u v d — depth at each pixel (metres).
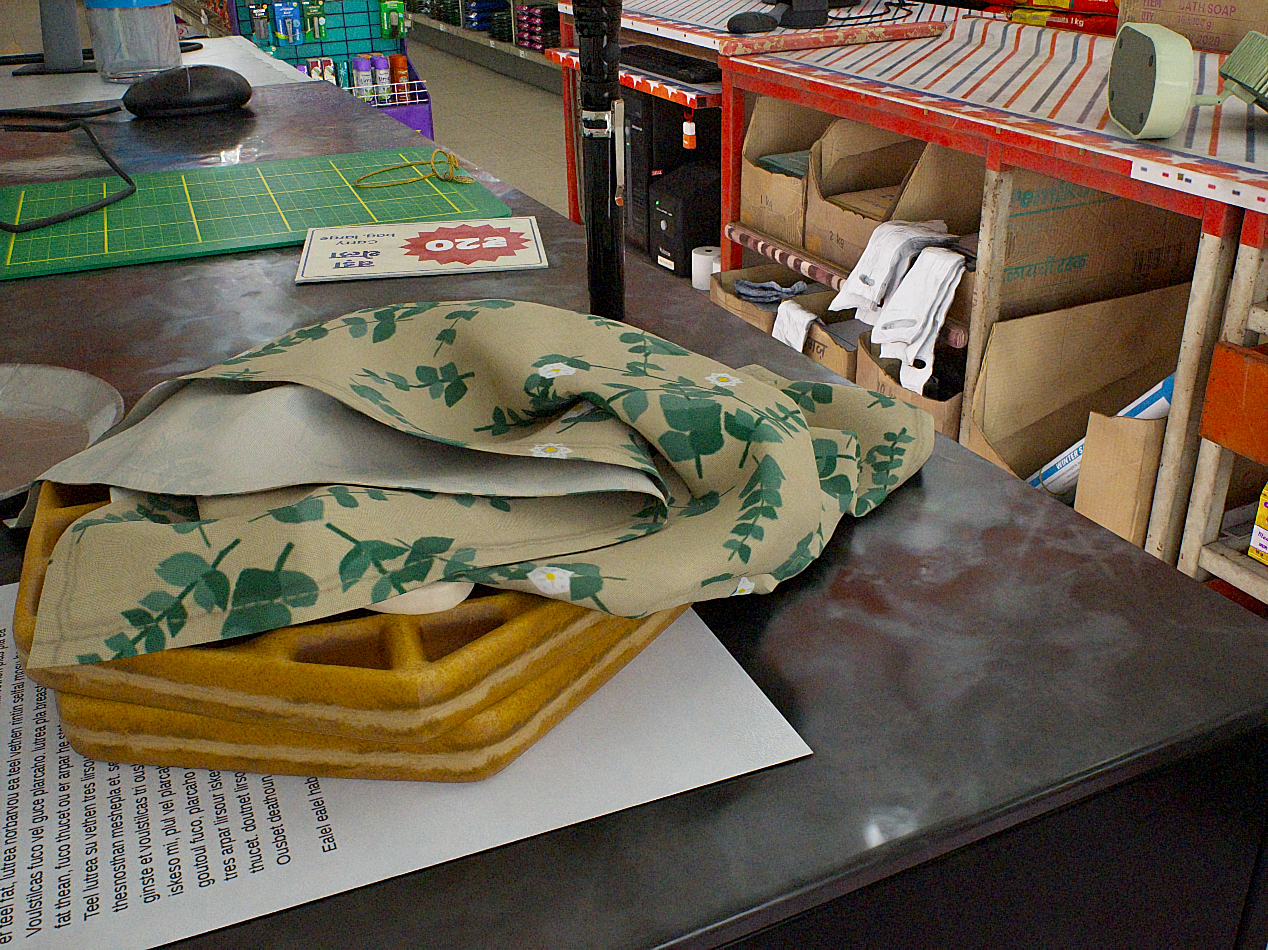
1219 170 1.477
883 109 1.969
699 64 2.668
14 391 0.513
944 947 0.303
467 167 0.883
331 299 0.627
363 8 4.907
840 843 0.278
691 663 0.340
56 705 0.306
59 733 0.318
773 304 2.464
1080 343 1.964
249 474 0.331
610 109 0.490
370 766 0.294
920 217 2.107
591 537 0.320
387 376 0.392
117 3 1.264
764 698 0.325
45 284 0.659
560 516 0.329
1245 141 1.613
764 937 0.271
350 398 0.348
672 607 0.319
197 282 0.657
